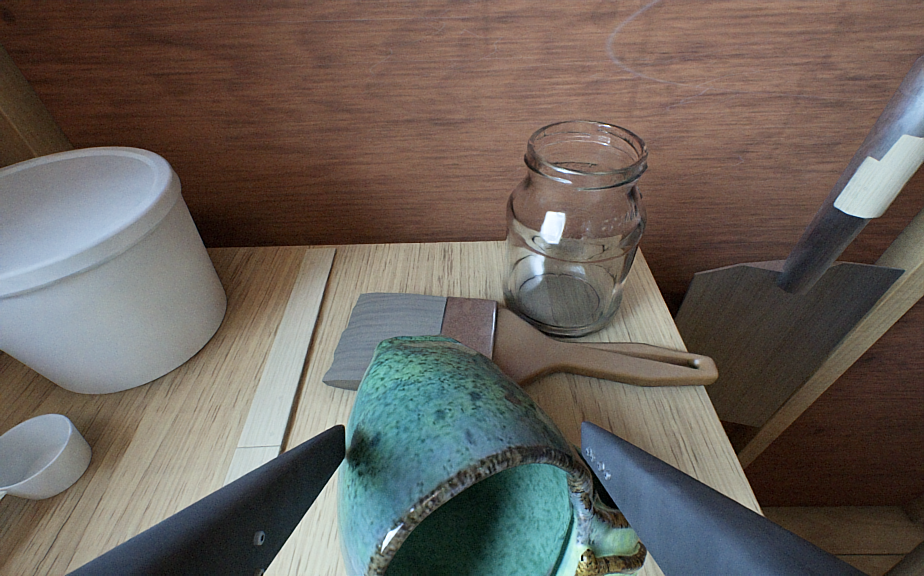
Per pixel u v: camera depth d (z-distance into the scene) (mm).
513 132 378
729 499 88
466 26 321
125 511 228
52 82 348
